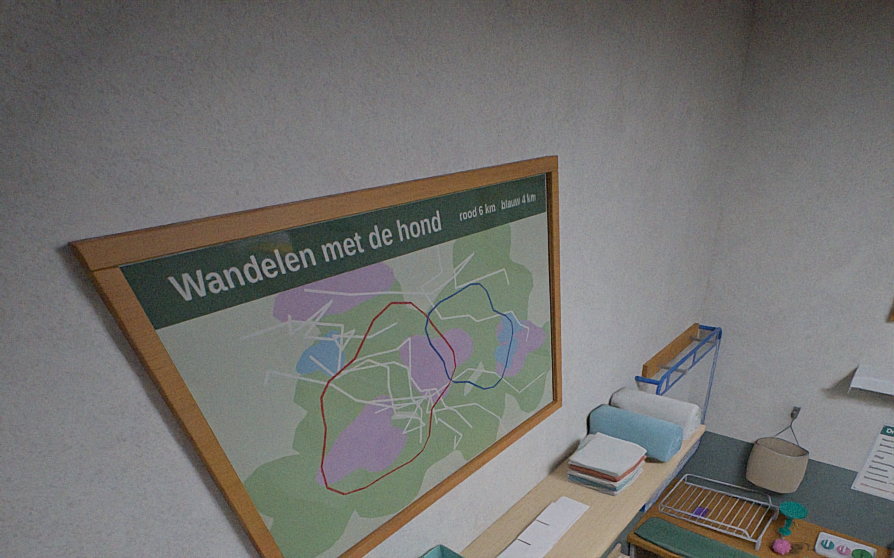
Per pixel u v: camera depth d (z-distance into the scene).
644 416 1.273
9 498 0.440
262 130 0.498
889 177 1.317
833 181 1.390
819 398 1.735
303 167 0.541
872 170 1.329
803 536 1.964
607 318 1.235
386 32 0.562
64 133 0.390
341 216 0.572
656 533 2.004
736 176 1.522
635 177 1.108
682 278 1.543
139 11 0.400
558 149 0.868
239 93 0.472
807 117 1.349
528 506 1.167
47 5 0.362
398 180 0.639
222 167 0.482
